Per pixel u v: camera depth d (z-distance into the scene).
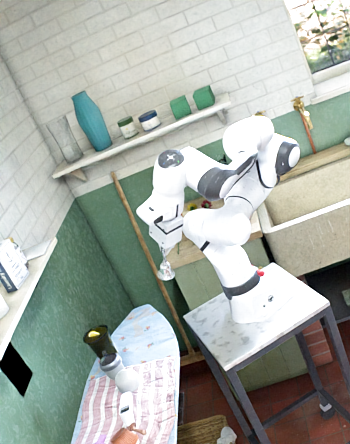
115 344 1.965
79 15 2.406
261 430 1.708
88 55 2.489
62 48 2.476
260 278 1.725
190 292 2.355
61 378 1.981
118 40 2.456
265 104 2.569
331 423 2.272
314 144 2.648
